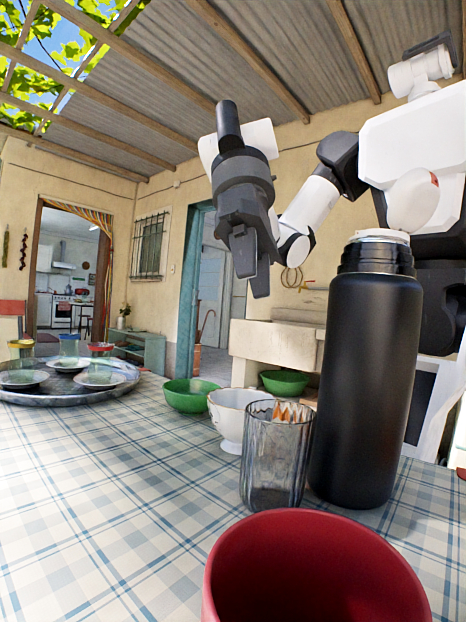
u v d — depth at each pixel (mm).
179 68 1815
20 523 190
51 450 308
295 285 2369
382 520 232
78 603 138
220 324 6135
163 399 548
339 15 1222
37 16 1399
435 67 411
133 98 2162
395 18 1240
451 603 143
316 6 1249
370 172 495
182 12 1353
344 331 255
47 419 388
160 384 647
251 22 1397
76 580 153
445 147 380
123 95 2113
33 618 123
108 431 383
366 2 1186
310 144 2262
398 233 245
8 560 156
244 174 347
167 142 2899
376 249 245
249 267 306
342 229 2102
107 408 467
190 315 3455
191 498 260
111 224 3799
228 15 1358
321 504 259
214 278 6247
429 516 232
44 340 5009
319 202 621
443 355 489
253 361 2121
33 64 1624
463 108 347
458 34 1238
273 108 2230
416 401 477
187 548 195
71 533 192
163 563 178
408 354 237
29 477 250
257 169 356
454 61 392
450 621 132
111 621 131
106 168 3381
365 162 500
